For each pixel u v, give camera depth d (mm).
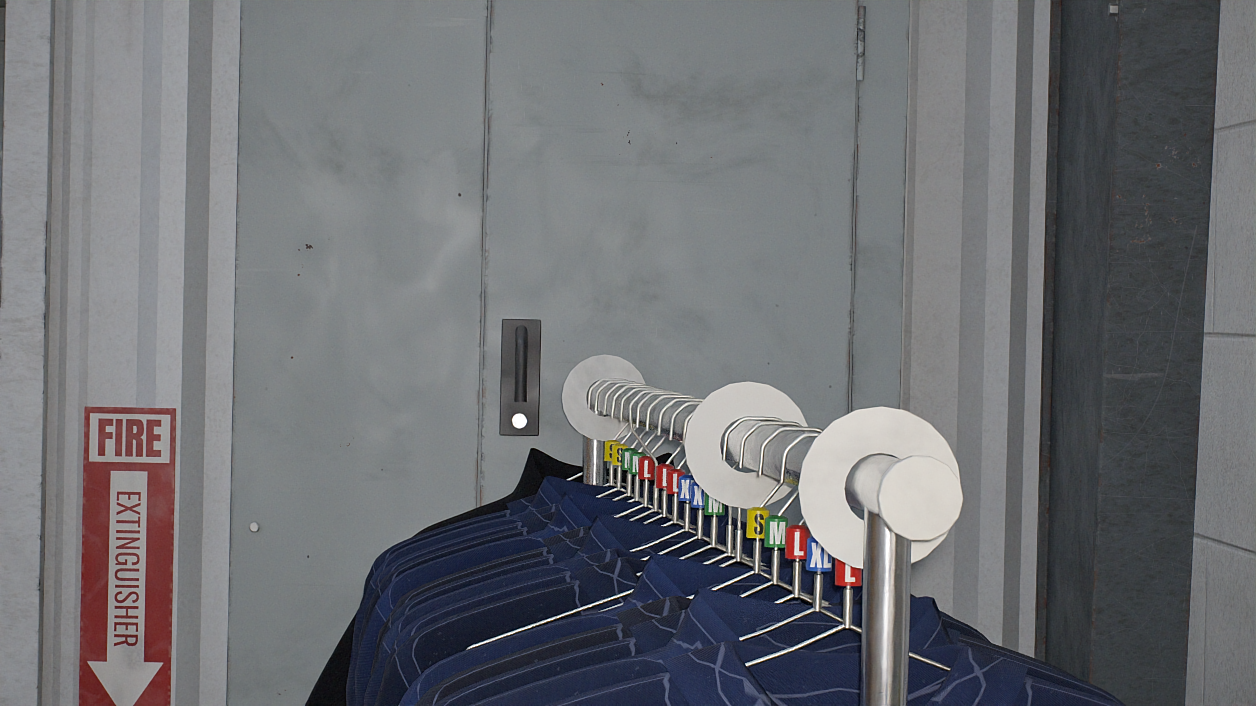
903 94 3307
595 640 1932
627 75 3284
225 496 3424
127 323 3415
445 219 3282
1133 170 3083
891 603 1576
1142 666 3145
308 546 3281
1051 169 3426
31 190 3375
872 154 3306
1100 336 3173
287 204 3273
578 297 3285
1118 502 3123
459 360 3286
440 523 3208
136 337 3416
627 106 3284
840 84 3298
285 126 3271
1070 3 3370
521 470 3284
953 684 1688
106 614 3389
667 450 3294
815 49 3295
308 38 3271
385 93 3277
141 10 3410
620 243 3287
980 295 3444
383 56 3276
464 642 2211
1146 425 3115
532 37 3277
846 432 1609
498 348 3281
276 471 3277
